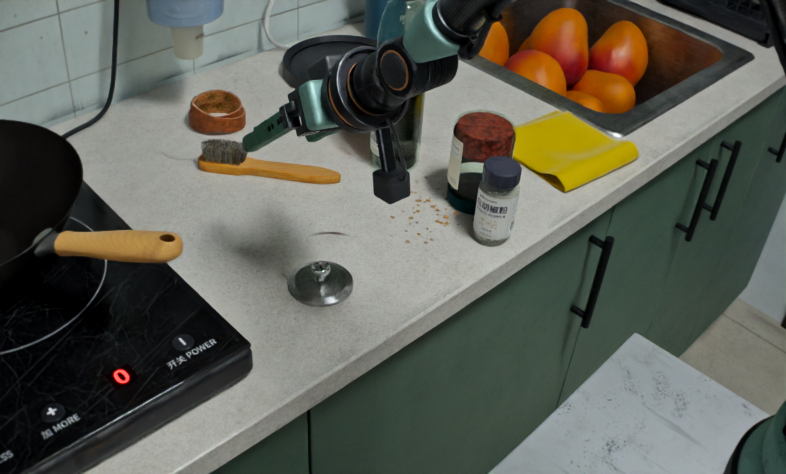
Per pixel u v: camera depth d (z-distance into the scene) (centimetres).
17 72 97.4
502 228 87.2
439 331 87.5
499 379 107.3
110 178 94.9
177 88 113.7
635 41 145.7
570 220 94.4
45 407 61.1
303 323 77.7
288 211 91.9
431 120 110.5
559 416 67.5
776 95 141.8
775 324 207.0
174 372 65.6
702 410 68.6
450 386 96.8
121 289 73.1
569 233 96.1
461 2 51.5
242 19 120.1
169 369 65.8
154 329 69.4
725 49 139.4
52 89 102.4
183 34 98.8
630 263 123.6
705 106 120.7
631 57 145.3
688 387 70.8
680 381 71.4
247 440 68.1
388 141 65.4
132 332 68.9
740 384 188.8
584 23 139.7
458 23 52.8
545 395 125.0
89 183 93.8
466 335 92.9
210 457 65.4
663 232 128.6
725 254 169.8
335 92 63.0
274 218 90.7
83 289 72.7
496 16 51.0
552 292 105.6
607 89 138.4
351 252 86.8
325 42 125.2
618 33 146.5
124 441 62.7
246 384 71.0
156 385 64.3
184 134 103.8
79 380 63.9
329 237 88.6
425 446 100.6
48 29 97.7
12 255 75.2
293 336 76.2
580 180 99.2
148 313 70.9
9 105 98.8
